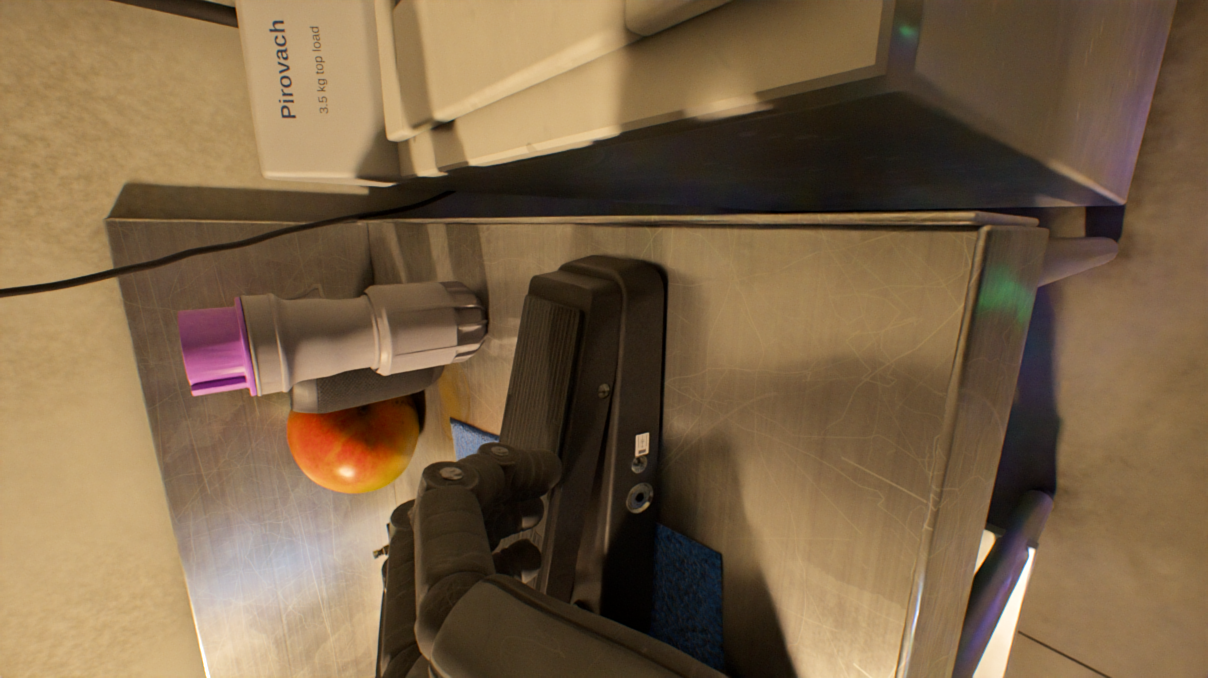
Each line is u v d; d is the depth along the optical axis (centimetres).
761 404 16.9
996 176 35.2
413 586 10.4
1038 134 25.3
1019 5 19.1
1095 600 77.5
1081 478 76.8
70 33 40.3
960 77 16.4
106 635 49.0
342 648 63.3
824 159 28.1
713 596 19.8
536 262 27.5
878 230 13.1
